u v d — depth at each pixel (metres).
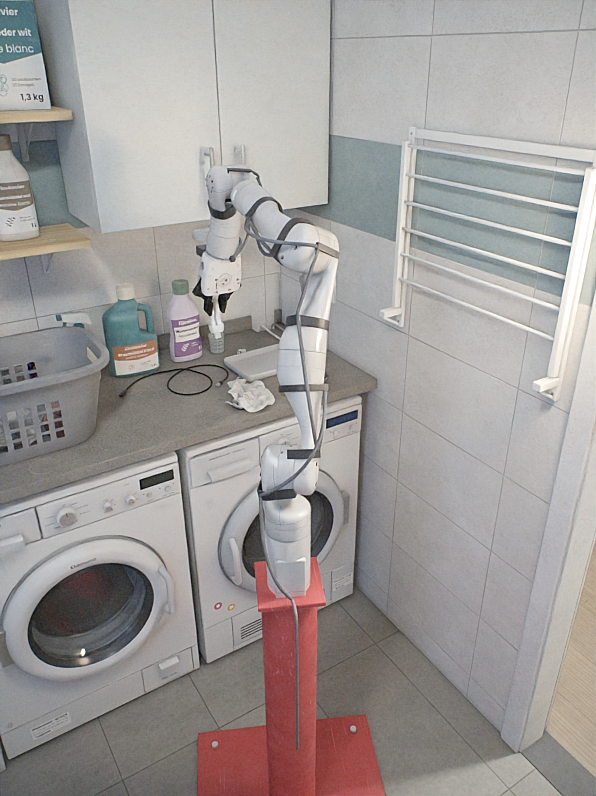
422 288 1.720
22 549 1.634
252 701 2.066
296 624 1.300
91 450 1.682
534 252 1.427
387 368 1.991
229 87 1.720
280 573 1.312
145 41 1.569
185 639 2.071
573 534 1.539
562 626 1.715
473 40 1.424
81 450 1.682
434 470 1.920
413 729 1.978
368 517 2.307
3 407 1.531
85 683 1.919
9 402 1.532
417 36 1.558
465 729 1.978
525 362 1.526
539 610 1.676
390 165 1.751
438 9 1.484
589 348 1.356
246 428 1.843
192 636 2.082
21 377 2.035
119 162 1.645
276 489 1.212
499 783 1.831
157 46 1.587
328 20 1.794
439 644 2.127
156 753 1.913
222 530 1.984
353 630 2.319
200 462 1.822
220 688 2.108
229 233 1.478
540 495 1.591
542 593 1.651
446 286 1.685
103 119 1.586
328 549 2.201
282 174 1.903
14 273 1.917
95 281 2.054
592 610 2.399
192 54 1.638
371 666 2.183
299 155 1.908
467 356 1.684
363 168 1.850
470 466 1.781
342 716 2.018
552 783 1.829
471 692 2.042
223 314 2.350
